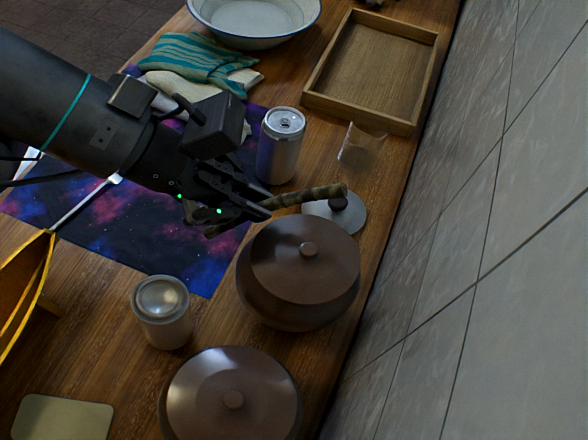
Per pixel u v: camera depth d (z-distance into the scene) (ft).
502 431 0.650
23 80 1.438
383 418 1.255
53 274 2.386
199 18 3.382
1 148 1.546
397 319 1.670
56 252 2.465
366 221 2.834
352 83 3.537
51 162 2.814
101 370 2.120
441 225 1.665
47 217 2.584
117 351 2.189
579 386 0.534
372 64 3.700
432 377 1.053
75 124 1.520
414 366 1.223
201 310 2.378
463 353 0.949
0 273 2.085
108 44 7.356
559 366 0.598
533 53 1.390
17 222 2.540
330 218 2.763
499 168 1.282
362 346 2.070
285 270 1.950
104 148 1.572
